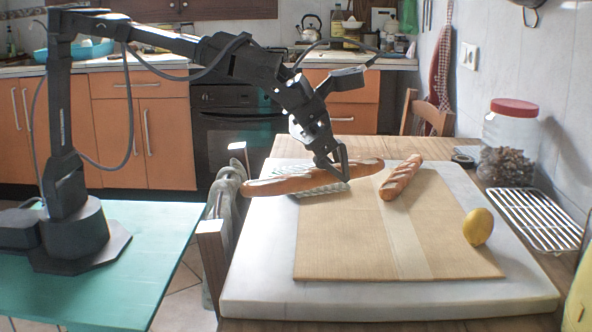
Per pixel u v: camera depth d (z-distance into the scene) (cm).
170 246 79.4
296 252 62.9
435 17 182.1
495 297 51.7
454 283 55.3
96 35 59.6
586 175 72.5
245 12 267.8
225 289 55.0
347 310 52.2
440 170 95.1
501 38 112.9
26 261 71.7
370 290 54.7
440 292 53.6
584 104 73.1
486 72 125.7
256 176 240.5
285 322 53.2
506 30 109.2
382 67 218.2
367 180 88.7
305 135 67.2
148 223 87.8
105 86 229.7
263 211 76.6
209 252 62.5
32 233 74.1
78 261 71.5
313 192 81.8
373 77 219.3
